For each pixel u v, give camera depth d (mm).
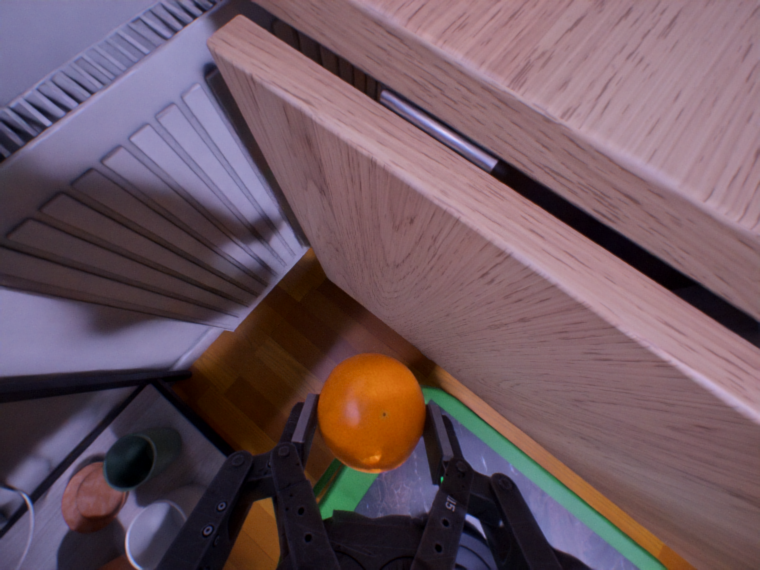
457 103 101
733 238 79
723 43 92
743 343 96
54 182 229
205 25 245
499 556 110
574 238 105
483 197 109
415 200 118
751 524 157
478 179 111
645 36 92
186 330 667
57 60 249
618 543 301
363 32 103
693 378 94
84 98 245
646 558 298
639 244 99
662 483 201
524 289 117
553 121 85
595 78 87
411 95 111
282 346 786
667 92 86
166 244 356
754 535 167
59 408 501
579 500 311
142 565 463
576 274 101
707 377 93
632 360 108
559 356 146
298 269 845
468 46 90
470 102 97
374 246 199
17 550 543
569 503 309
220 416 738
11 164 203
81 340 450
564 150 90
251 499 118
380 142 114
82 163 236
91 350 478
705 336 96
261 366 772
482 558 281
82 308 417
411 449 148
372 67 113
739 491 135
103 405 593
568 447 315
